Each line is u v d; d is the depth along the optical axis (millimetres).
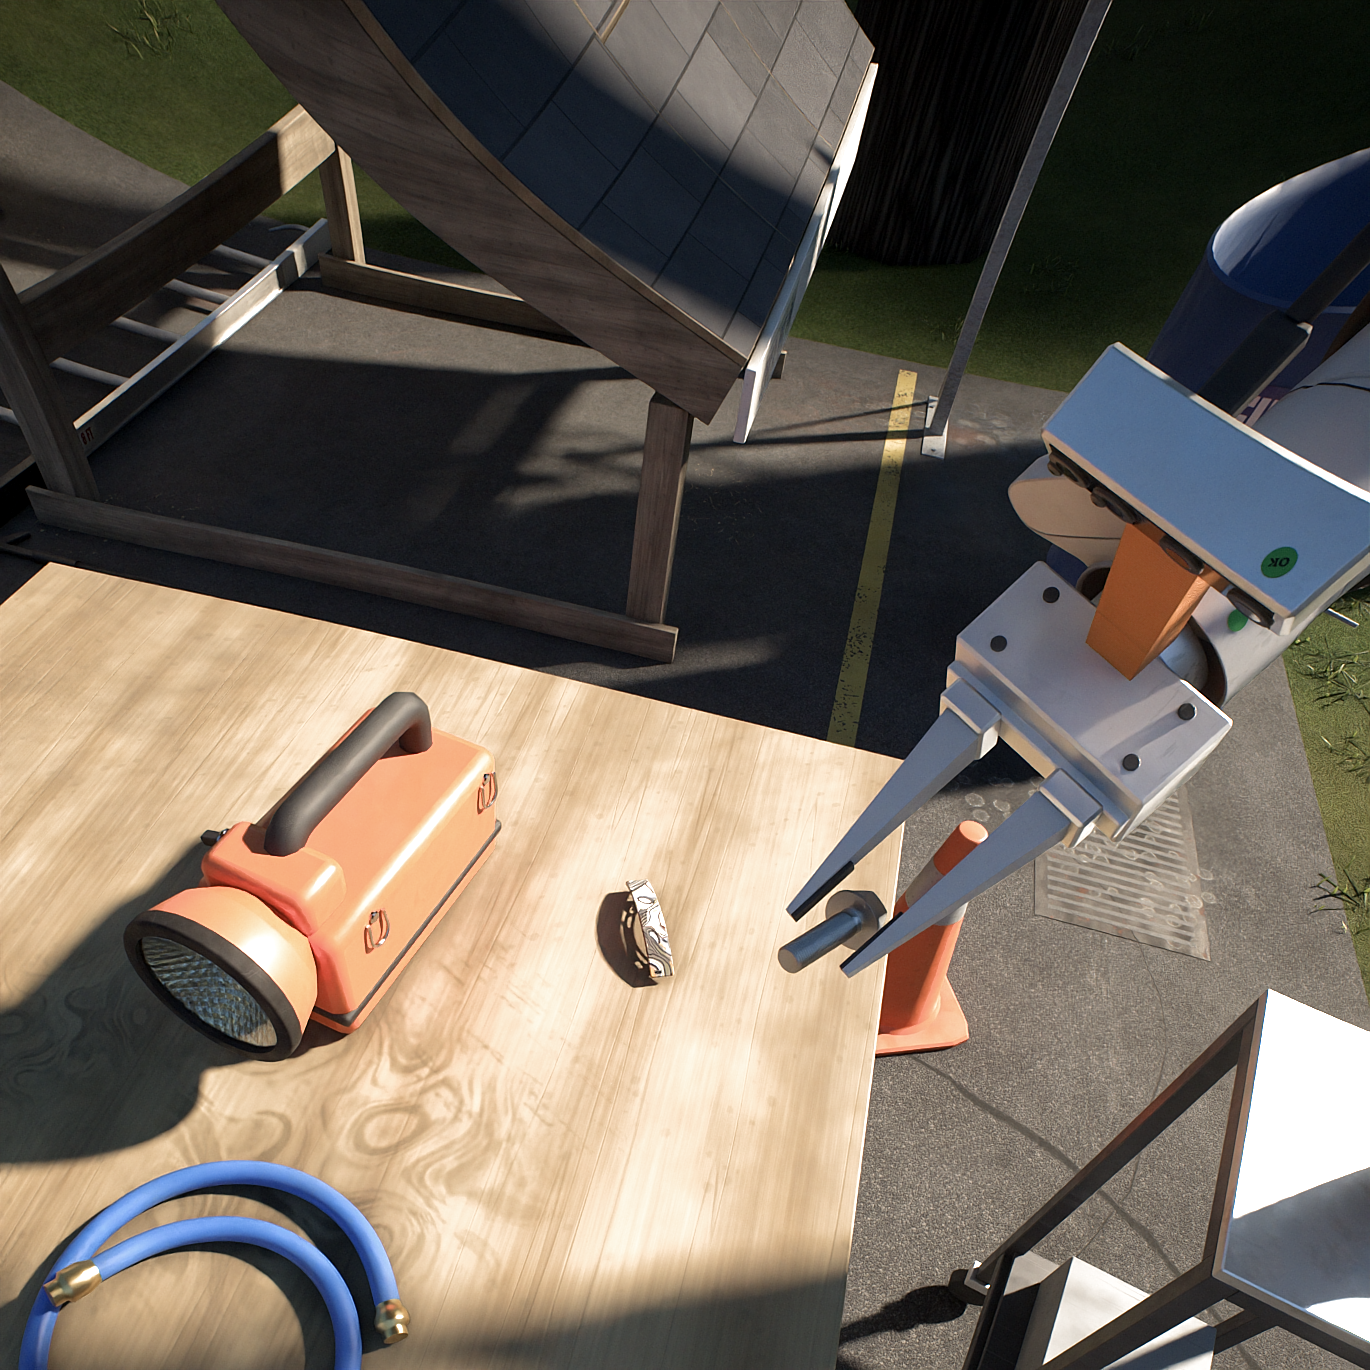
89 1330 601
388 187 1875
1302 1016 934
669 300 1890
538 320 3654
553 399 3348
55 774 868
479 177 1822
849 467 3238
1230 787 2452
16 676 940
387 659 995
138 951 635
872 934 402
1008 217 2965
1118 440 269
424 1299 631
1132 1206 1749
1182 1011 2017
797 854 886
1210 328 1898
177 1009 674
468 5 1932
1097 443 272
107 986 745
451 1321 624
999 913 2130
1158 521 267
